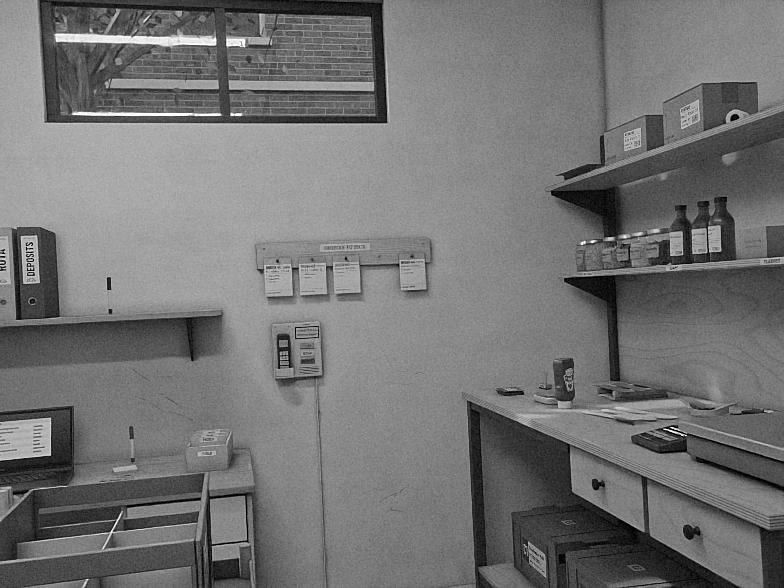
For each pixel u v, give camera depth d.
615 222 3.207
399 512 3.109
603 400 2.707
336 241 3.042
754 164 2.400
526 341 3.222
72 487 1.340
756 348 2.374
